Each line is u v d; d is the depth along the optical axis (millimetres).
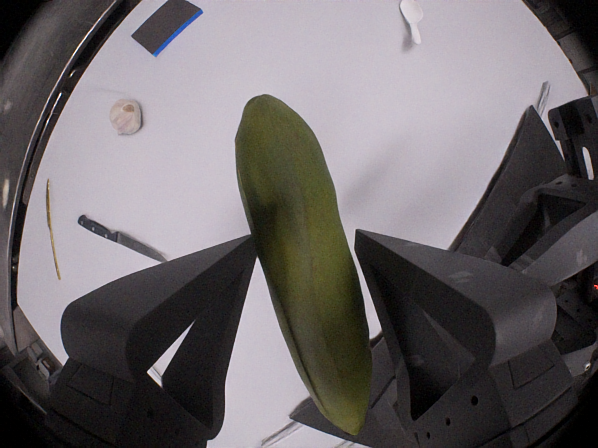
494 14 302
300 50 332
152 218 366
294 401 411
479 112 340
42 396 984
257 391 408
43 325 407
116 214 365
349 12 320
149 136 349
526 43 308
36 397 909
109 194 361
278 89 341
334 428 393
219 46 330
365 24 323
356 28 325
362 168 356
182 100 342
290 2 318
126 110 299
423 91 338
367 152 353
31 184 411
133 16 312
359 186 359
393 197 361
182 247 372
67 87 402
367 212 364
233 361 398
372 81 338
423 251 63
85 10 294
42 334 412
